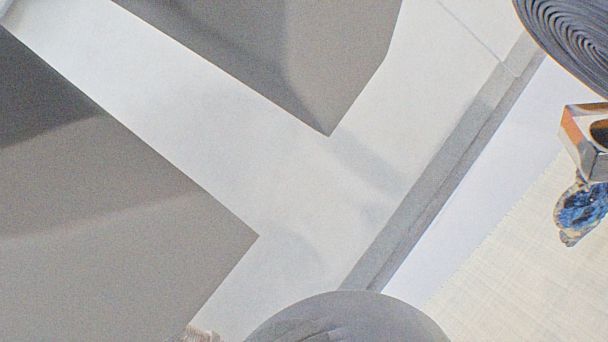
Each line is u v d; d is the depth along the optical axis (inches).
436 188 63.61
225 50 2.15
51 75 2.17
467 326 9.85
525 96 11.83
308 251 61.93
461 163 62.82
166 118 54.55
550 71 11.55
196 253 2.16
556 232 9.32
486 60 61.35
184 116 54.93
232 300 61.23
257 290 61.65
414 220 63.96
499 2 59.29
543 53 60.68
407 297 11.59
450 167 63.37
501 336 9.13
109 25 50.96
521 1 8.30
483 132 62.45
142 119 54.00
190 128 55.38
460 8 58.36
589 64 8.52
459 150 63.11
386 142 60.88
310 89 2.09
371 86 58.82
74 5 49.68
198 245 2.12
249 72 2.34
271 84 2.23
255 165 57.97
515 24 60.46
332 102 2.42
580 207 7.93
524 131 11.32
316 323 7.83
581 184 7.72
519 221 10.15
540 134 10.89
